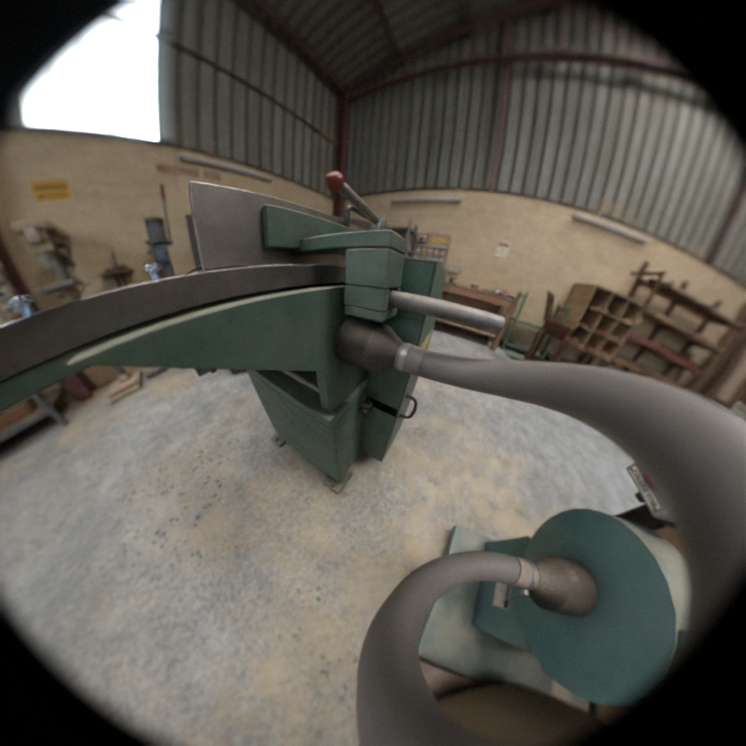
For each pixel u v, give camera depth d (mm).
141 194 586
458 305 198
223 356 135
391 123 1477
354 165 2193
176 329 91
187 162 729
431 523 517
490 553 167
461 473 705
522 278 1876
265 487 593
